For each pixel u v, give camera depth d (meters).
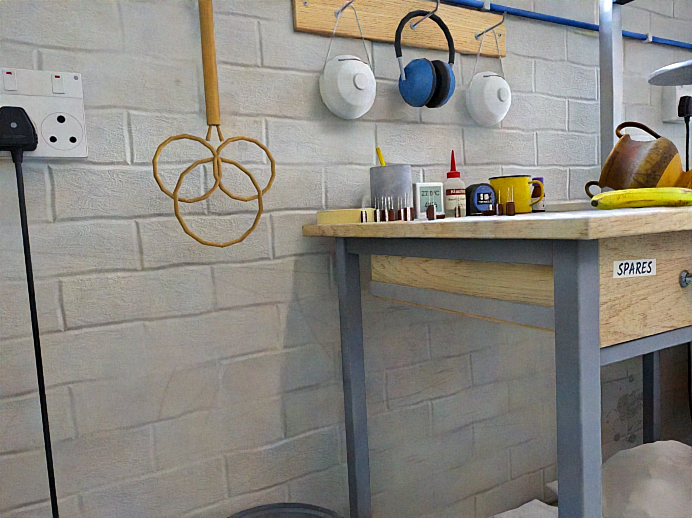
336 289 1.034
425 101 1.022
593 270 0.531
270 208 0.960
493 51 1.177
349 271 0.946
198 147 0.892
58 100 0.753
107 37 0.818
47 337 0.797
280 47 0.954
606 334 0.550
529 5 1.249
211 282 0.914
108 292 0.835
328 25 0.979
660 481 1.091
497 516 1.021
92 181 0.817
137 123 0.844
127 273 0.848
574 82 1.337
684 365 1.642
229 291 0.930
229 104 0.914
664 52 1.515
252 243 0.946
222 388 0.932
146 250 0.860
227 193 0.875
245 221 0.938
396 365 1.112
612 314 0.553
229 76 0.912
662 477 1.111
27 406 0.789
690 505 1.036
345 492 1.066
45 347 0.797
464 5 1.142
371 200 0.990
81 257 0.815
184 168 0.883
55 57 0.785
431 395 1.161
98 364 0.833
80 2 0.798
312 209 1.001
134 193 0.847
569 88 1.329
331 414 1.042
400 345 1.114
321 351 1.024
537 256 0.572
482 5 1.153
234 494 0.952
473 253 0.659
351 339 0.954
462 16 1.130
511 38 1.226
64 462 0.817
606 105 1.275
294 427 1.004
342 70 0.932
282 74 0.959
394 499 1.126
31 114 0.738
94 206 0.820
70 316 0.811
